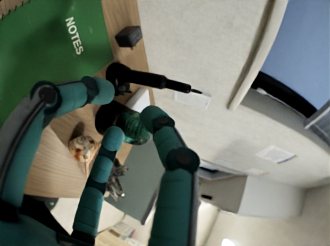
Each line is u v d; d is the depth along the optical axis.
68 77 0.113
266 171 0.621
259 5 0.083
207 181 1.874
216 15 0.142
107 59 0.165
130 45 0.175
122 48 0.198
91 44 0.122
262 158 0.503
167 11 0.166
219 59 0.225
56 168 0.134
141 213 0.720
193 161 0.059
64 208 0.768
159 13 0.174
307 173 0.386
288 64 0.212
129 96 0.294
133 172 0.869
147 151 0.945
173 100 0.426
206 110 0.399
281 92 0.297
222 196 1.100
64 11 0.054
